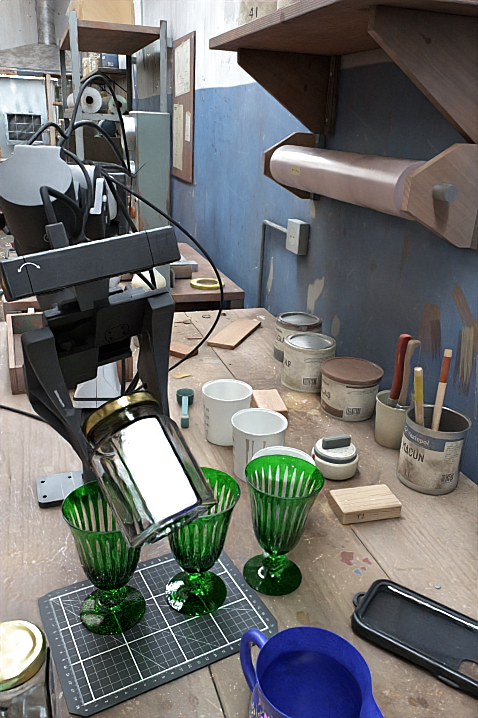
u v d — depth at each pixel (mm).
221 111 2208
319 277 1534
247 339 1550
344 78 1331
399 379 1036
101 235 545
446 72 839
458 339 1031
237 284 2193
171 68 2918
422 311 1124
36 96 7371
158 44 3157
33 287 380
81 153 2904
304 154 1261
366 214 1288
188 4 2525
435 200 902
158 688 586
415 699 587
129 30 2769
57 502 850
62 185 432
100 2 2885
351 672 500
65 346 462
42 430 1055
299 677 543
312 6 838
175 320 1671
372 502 855
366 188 1009
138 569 736
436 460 896
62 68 3737
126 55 3823
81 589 701
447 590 730
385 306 1245
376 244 1259
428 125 1062
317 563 764
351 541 809
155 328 461
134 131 1733
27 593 695
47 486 879
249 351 1469
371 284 1292
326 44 1162
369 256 1290
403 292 1179
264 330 1625
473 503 905
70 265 390
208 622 663
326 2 799
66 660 608
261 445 893
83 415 819
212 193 2410
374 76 1215
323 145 1441
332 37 1069
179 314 1725
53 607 673
